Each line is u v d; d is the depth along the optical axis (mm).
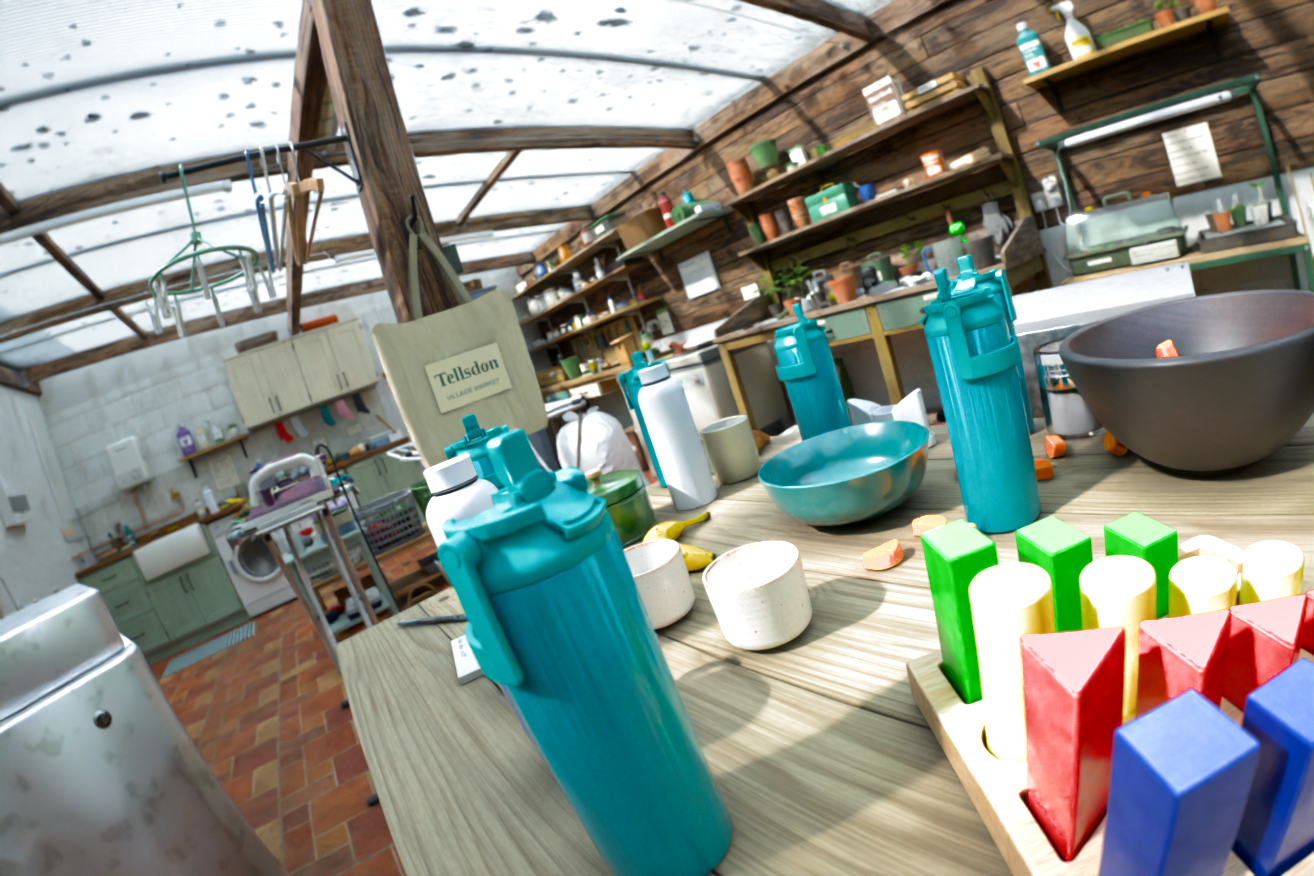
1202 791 93
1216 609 196
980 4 1963
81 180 1564
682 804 238
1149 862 105
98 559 3396
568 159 3474
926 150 2463
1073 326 833
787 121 2984
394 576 3905
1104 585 208
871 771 280
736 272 3731
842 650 402
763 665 419
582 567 218
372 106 1061
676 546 542
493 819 327
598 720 220
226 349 4331
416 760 415
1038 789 180
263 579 3925
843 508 554
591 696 219
